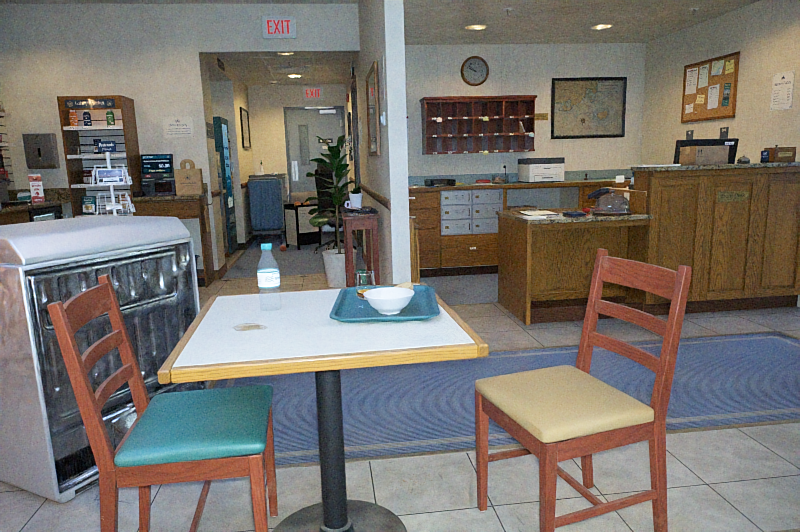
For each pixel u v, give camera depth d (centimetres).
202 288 577.9
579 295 449.7
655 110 621.8
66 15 559.3
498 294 483.4
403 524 191.4
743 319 416.2
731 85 502.7
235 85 816.5
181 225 254.6
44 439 203.5
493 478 220.5
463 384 312.7
